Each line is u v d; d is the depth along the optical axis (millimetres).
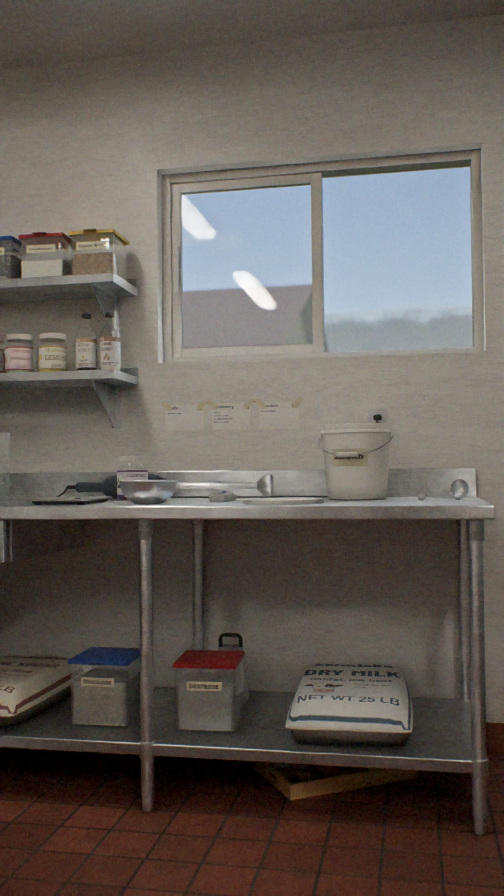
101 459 3195
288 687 3044
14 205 3281
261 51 3102
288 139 3077
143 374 3169
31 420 3252
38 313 3254
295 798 2527
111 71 3213
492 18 2946
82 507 2461
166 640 3134
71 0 2824
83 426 3211
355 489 2654
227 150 3121
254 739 2474
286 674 3046
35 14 2908
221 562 3099
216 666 2543
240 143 3112
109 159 3209
